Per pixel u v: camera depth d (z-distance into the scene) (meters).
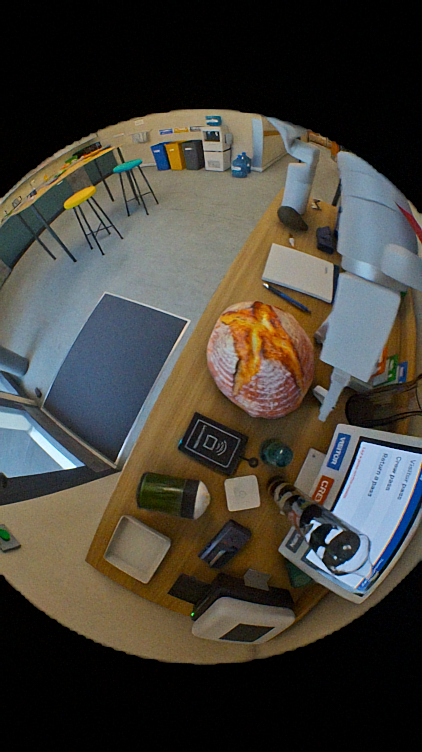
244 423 0.406
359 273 0.112
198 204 1.824
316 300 0.452
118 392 1.395
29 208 1.553
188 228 1.719
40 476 0.687
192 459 0.399
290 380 0.323
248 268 0.487
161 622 0.298
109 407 1.377
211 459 0.384
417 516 0.129
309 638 0.121
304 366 0.333
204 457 0.386
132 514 0.382
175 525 0.371
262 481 0.377
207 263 1.583
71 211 2.217
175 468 0.398
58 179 0.900
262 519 0.359
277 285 0.469
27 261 2.016
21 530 0.349
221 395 0.422
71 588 0.277
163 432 0.416
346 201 0.086
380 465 0.228
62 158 1.266
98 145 1.502
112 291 1.613
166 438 0.413
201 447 0.390
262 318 0.337
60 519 0.532
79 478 0.894
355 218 0.086
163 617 0.323
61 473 0.827
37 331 1.628
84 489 0.822
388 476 0.207
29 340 1.619
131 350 1.457
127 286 1.606
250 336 0.329
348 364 0.152
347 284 0.117
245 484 0.365
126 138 1.535
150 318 1.502
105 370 1.443
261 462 0.386
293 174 0.380
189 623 0.323
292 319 0.358
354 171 0.054
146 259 1.662
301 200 0.470
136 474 0.401
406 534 0.128
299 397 0.352
